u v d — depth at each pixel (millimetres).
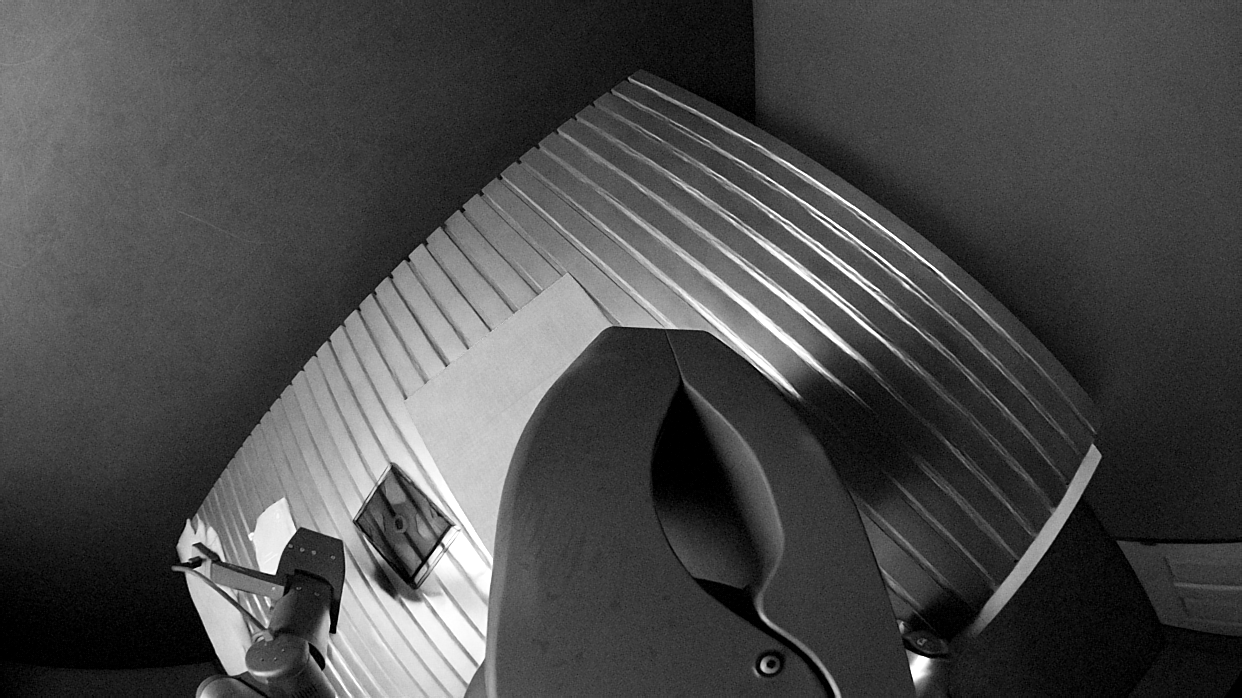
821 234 514
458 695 399
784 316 491
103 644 508
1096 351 619
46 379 285
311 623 287
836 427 438
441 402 551
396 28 460
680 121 631
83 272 303
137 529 578
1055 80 388
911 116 742
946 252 947
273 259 572
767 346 483
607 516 63
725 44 892
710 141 604
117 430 456
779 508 66
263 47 352
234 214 474
